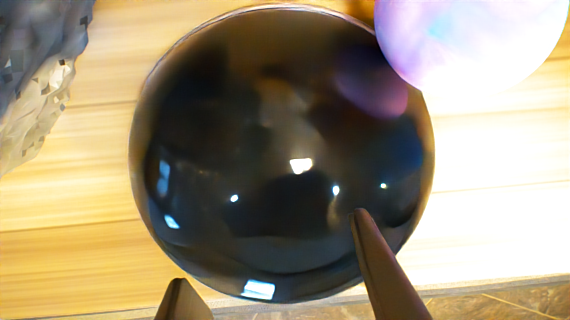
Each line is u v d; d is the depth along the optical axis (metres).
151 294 0.172
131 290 0.171
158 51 0.124
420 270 0.169
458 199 0.152
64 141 0.138
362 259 0.076
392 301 0.067
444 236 0.160
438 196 0.151
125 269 0.165
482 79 0.092
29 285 0.169
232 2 0.117
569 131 0.140
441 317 1.423
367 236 0.079
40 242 0.158
